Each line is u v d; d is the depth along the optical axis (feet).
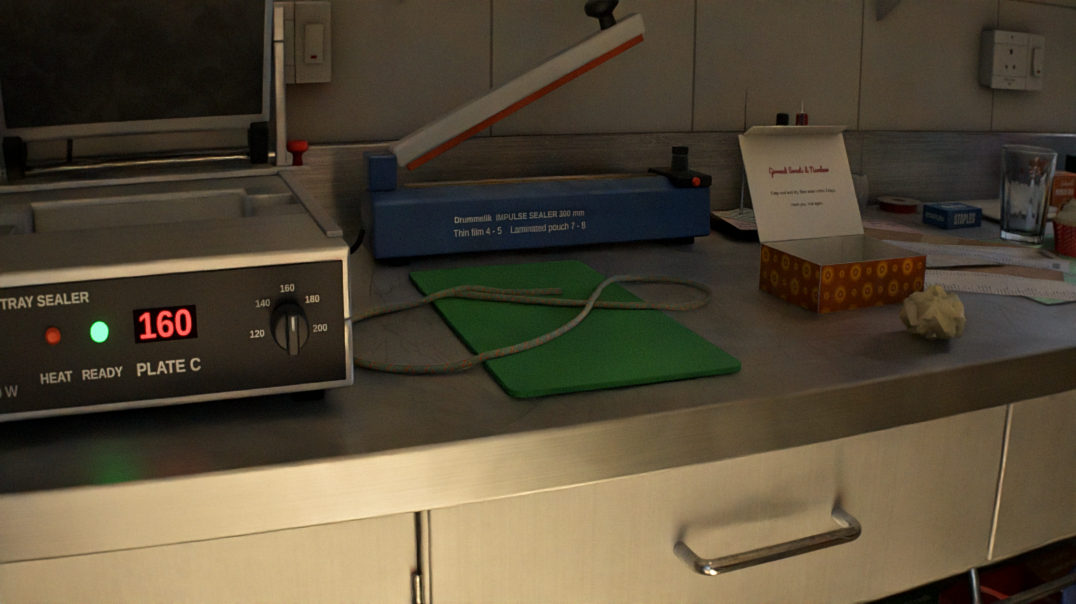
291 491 1.993
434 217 3.592
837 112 4.877
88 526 1.850
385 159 3.542
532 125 4.301
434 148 3.629
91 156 3.653
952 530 2.837
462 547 2.237
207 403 2.274
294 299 2.180
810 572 2.648
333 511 2.036
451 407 2.294
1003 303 3.237
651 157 4.489
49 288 1.975
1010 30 5.217
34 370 1.994
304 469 1.995
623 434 2.256
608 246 3.945
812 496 2.593
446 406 2.300
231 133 3.841
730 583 2.548
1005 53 5.082
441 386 2.424
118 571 1.954
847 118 4.907
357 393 2.365
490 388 2.417
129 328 2.056
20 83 2.654
